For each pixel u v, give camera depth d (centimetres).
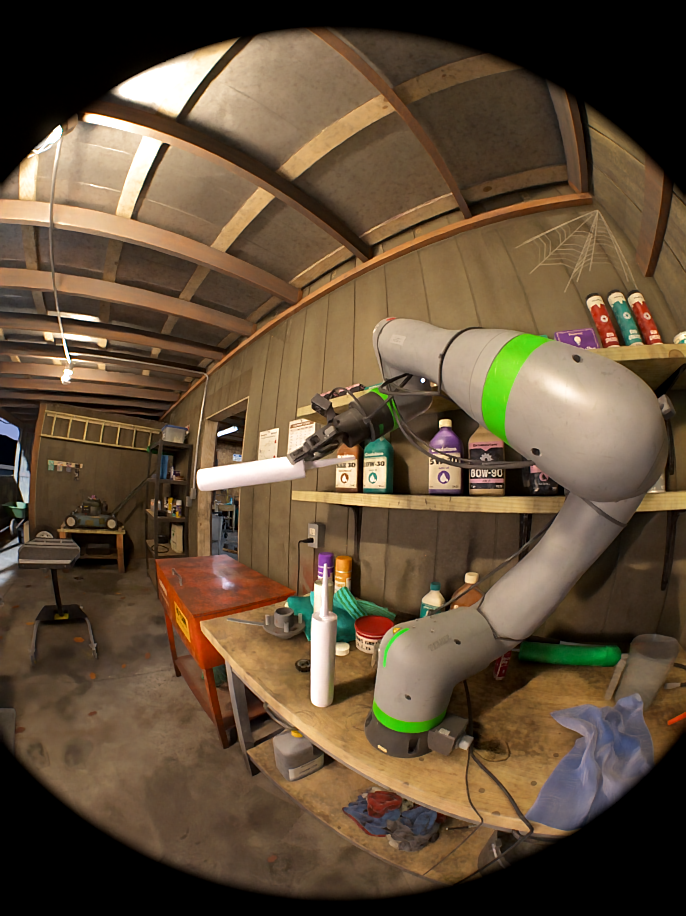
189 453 264.7
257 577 125.9
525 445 19.1
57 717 37.2
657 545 34.5
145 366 220.8
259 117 36.0
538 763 14.9
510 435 20.7
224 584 109.5
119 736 50.8
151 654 128.9
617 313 37.0
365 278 120.2
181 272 120.8
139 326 167.5
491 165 51.2
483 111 25.6
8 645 52.8
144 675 104.6
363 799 38.8
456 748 22.8
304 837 27.4
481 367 22.1
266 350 178.6
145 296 124.6
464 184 66.4
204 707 84.7
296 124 41.9
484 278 77.2
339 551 112.1
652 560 34.9
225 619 72.2
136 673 103.2
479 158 49.5
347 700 40.8
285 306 171.2
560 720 21.5
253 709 91.9
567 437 14.0
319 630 40.6
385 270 112.0
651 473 9.8
